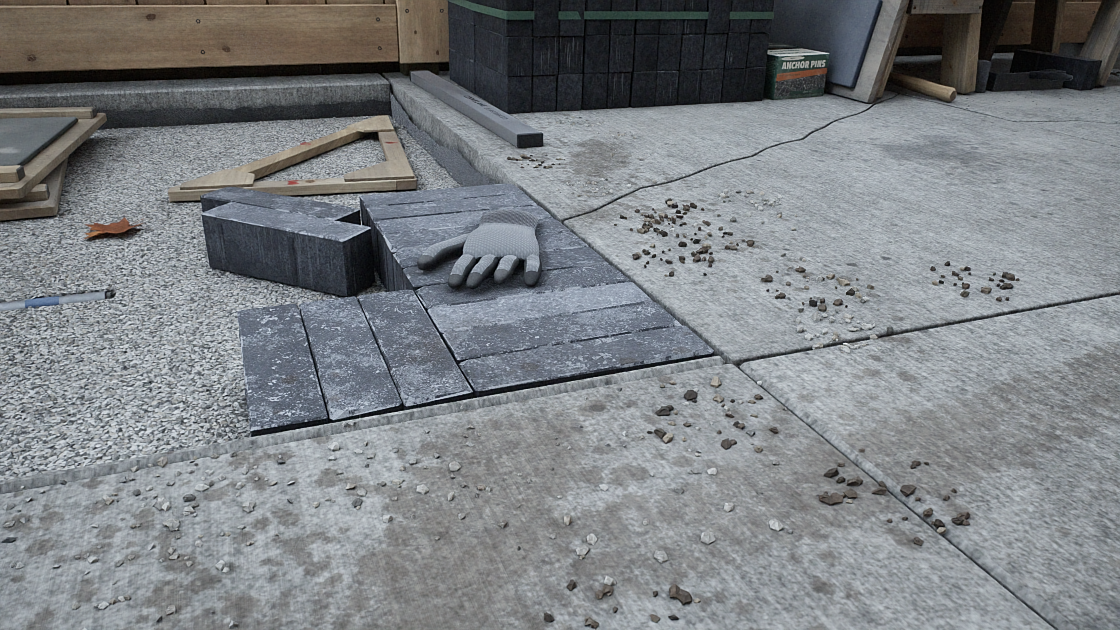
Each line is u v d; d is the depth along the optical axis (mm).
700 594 503
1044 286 977
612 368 766
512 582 508
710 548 541
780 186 1341
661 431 657
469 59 2010
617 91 1879
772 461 633
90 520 550
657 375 761
